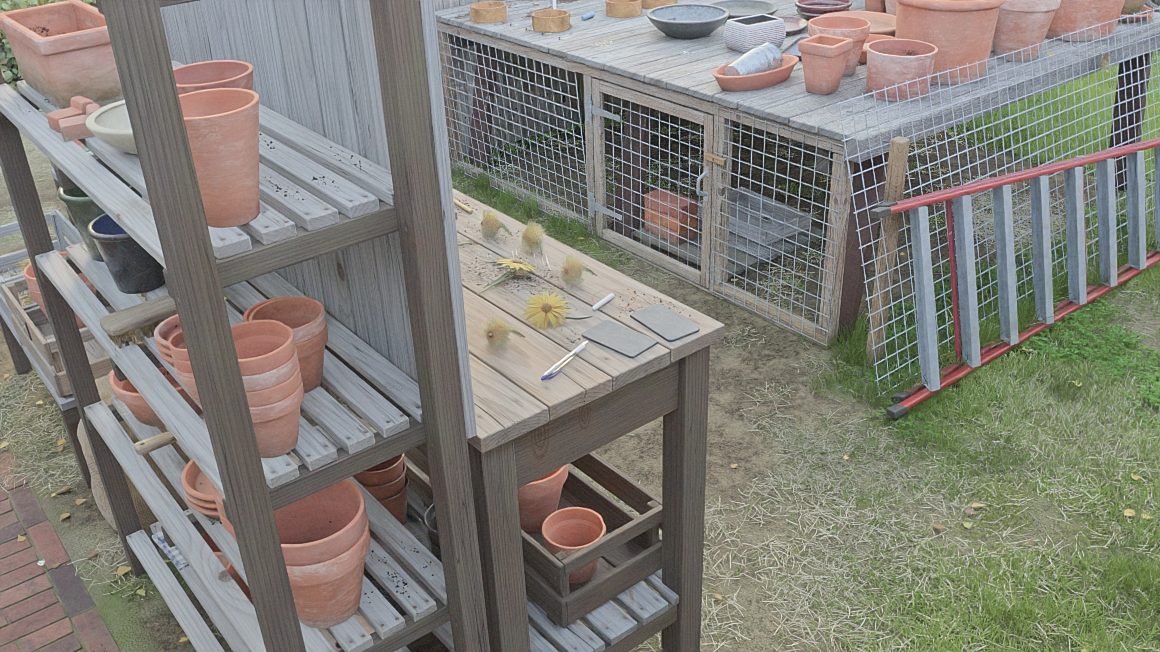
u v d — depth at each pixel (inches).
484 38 165.06
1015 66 135.31
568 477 91.83
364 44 53.44
